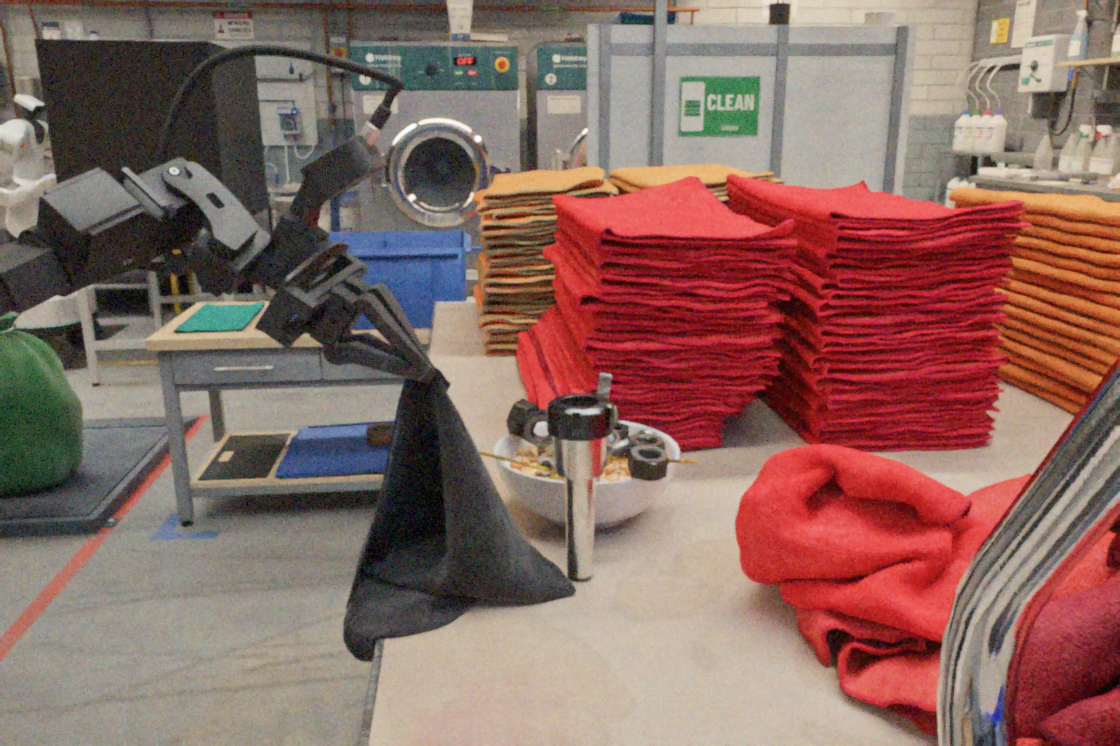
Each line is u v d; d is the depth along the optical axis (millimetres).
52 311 4649
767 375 1134
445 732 540
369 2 6080
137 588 2561
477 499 666
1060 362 1113
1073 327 1089
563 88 4872
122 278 5876
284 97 6171
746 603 680
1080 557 129
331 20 6088
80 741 1941
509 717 553
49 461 3039
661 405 961
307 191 630
